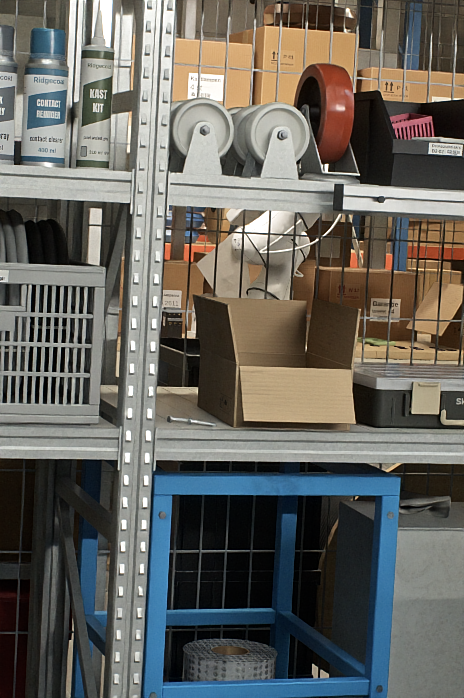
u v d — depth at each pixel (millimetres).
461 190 2759
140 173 2567
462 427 2822
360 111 2854
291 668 3521
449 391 2808
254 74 5308
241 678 2981
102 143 2606
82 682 2895
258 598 3488
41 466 3211
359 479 2763
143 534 2620
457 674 2937
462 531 2916
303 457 2680
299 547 3503
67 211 3146
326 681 2784
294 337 2963
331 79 2756
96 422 2607
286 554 3243
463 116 2861
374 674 2801
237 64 5189
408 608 2905
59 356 2586
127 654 2636
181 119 2659
